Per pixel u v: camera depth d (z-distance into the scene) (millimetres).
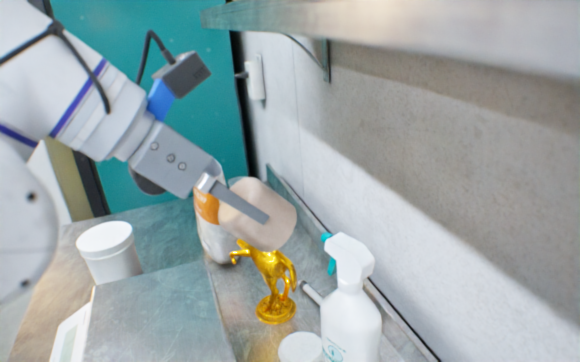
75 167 2626
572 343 348
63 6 1118
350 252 460
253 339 676
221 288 813
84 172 1342
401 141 583
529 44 98
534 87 337
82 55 340
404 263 652
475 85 410
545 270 367
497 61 110
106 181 1385
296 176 1162
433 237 554
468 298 499
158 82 403
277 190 1199
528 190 370
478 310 483
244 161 1554
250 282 826
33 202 209
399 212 634
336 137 816
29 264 214
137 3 1193
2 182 194
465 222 478
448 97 458
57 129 343
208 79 1377
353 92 696
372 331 490
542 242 365
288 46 974
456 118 453
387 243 698
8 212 200
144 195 1459
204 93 1392
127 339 542
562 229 339
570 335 349
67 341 601
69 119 337
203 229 876
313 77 862
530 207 372
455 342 546
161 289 647
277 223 498
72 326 631
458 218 490
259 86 1274
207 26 682
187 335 547
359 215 790
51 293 819
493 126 399
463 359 533
